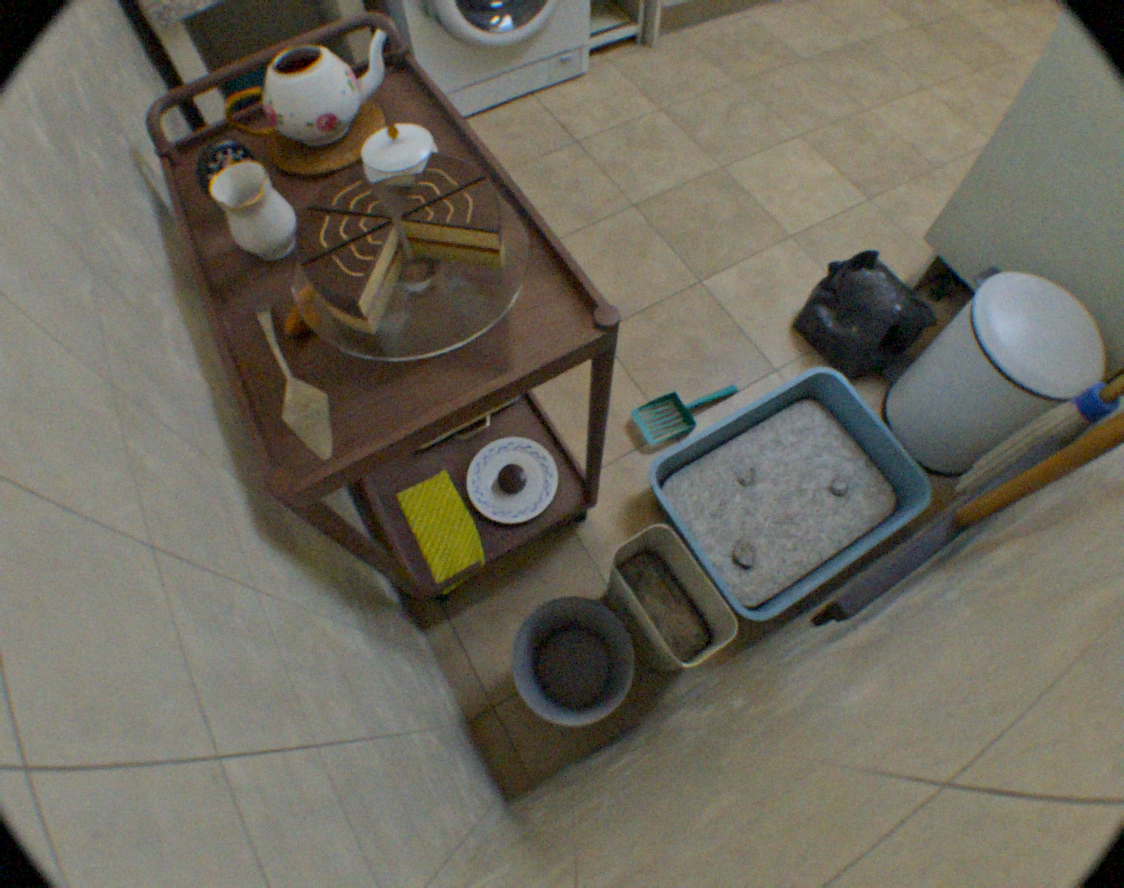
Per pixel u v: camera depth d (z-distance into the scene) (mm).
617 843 377
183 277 782
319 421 625
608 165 1767
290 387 634
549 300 687
